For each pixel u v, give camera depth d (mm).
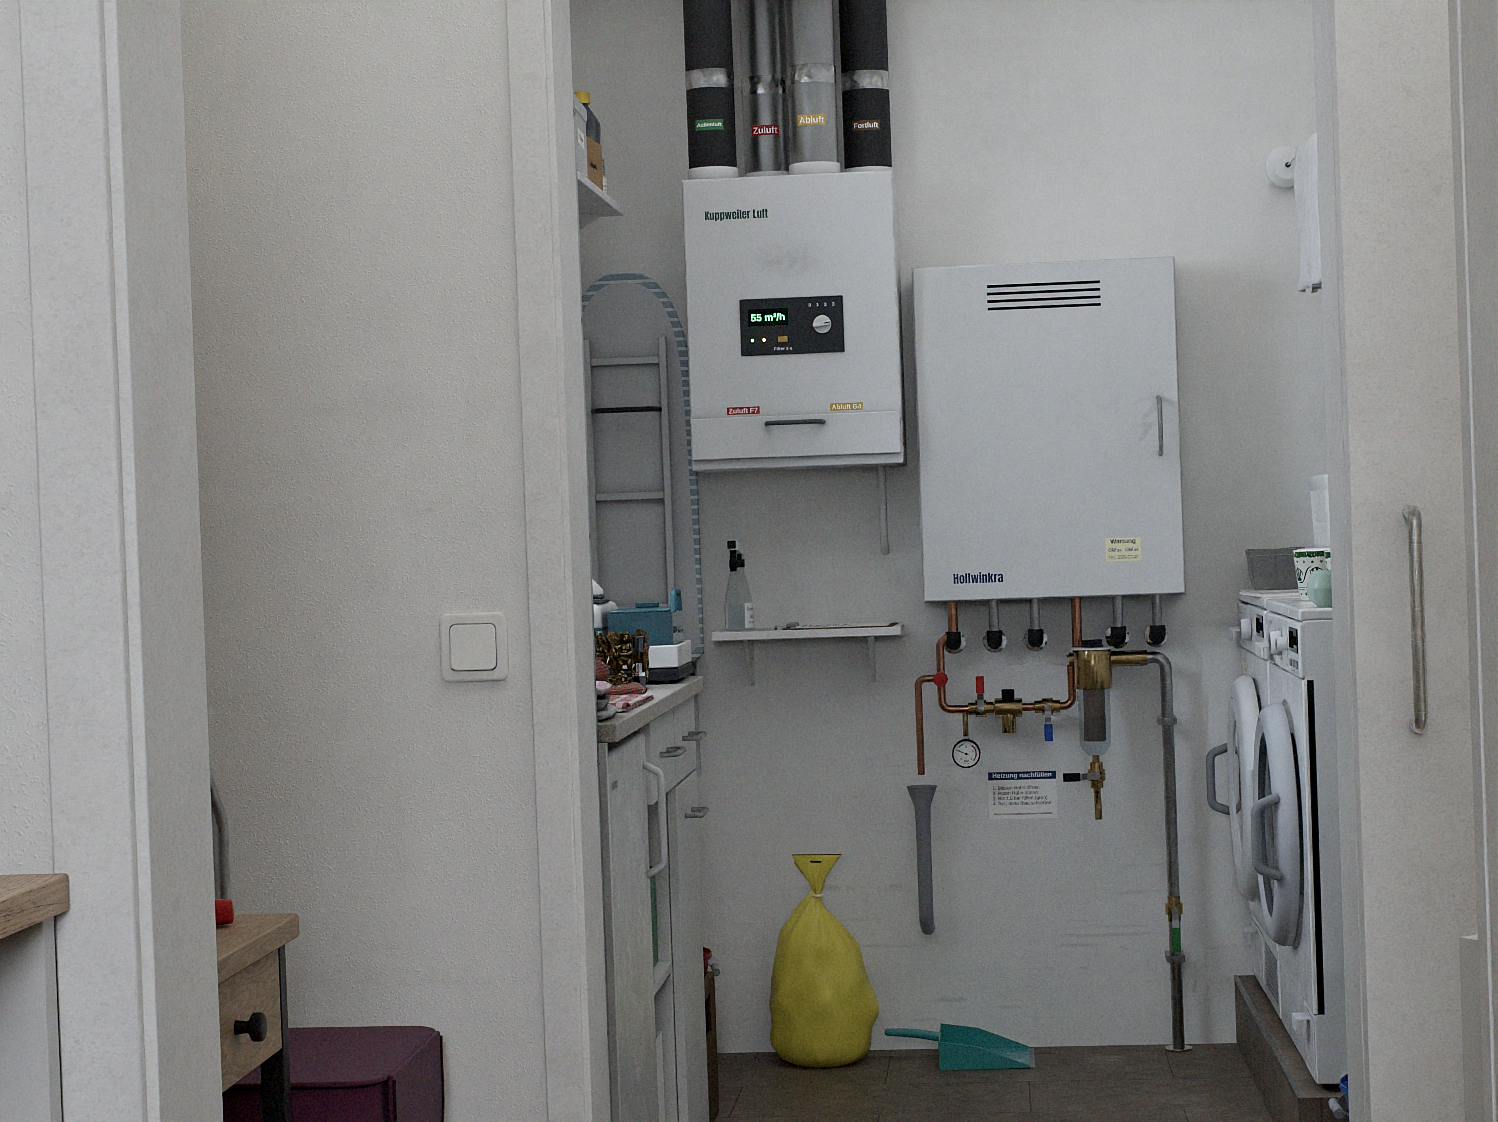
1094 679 6015
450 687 3313
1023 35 6168
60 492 1850
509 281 3298
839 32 6203
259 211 3323
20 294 1863
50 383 1849
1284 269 6127
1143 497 5948
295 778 3331
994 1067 5968
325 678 3326
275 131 3320
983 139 6179
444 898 3318
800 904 6098
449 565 3311
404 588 3316
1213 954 6167
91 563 1849
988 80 6176
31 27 1846
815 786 6237
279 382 3325
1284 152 6075
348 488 3320
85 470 1848
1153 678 6168
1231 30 6128
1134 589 5953
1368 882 3169
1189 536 6155
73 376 1848
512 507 3303
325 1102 2947
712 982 5592
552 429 3288
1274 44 6120
